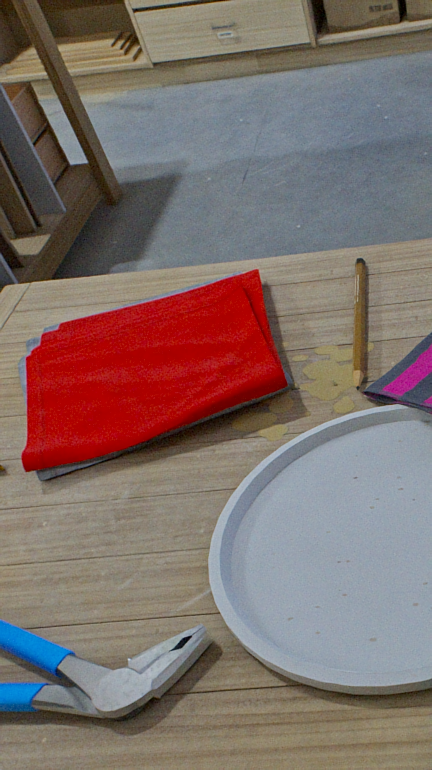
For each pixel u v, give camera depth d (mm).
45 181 2561
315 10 3643
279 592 369
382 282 556
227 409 468
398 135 3039
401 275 559
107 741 331
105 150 3303
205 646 353
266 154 3080
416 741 312
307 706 329
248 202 2813
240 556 388
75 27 3945
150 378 496
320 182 2849
